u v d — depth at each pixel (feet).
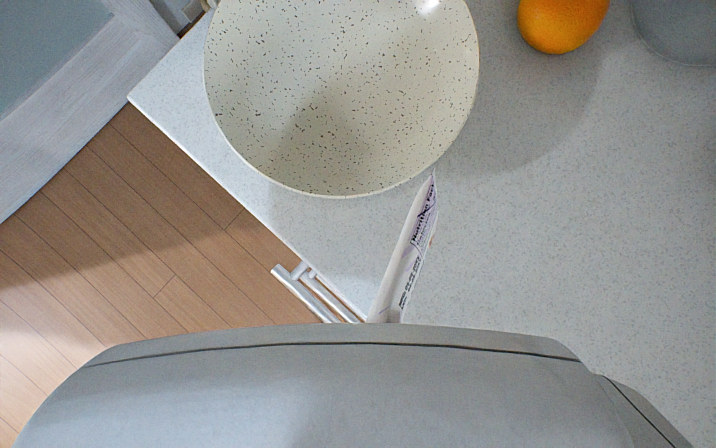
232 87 1.159
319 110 1.210
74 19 3.409
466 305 1.158
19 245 4.241
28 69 3.425
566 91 1.208
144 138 4.307
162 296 4.133
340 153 1.191
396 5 1.204
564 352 0.173
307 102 1.214
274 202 1.209
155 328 4.104
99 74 3.845
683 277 1.144
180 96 1.253
